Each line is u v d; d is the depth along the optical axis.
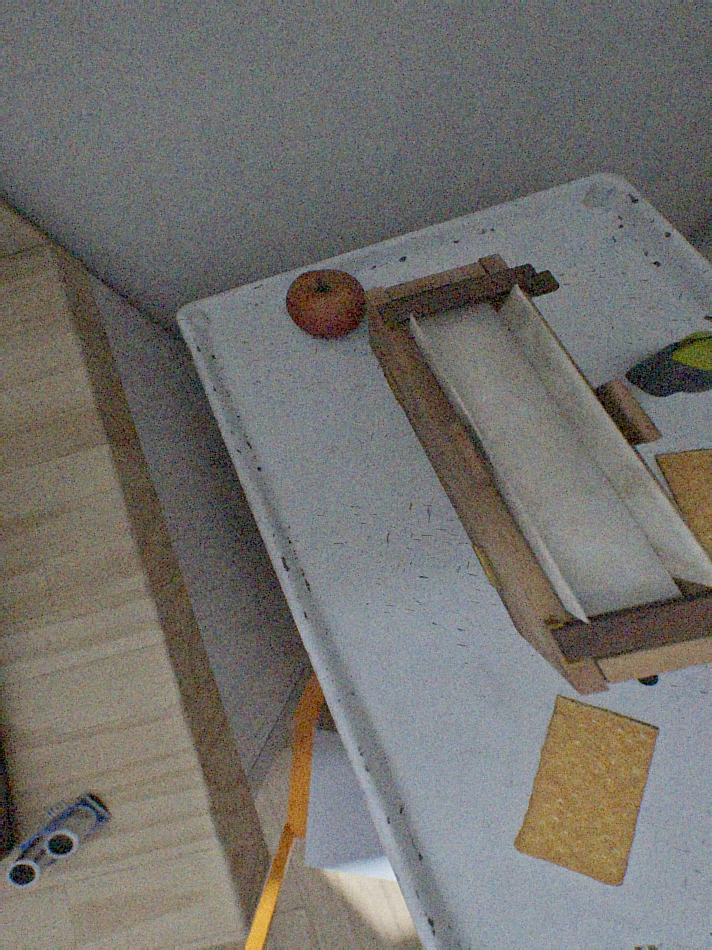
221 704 0.210
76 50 0.197
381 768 0.229
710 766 0.213
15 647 0.201
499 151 0.332
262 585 0.347
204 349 0.316
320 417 0.299
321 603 0.262
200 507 0.307
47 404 0.240
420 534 0.266
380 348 0.263
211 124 0.248
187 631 0.213
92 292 0.303
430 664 0.244
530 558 0.178
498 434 0.209
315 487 0.284
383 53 0.236
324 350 0.314
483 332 0.227
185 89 0.226
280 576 0.248
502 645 0.241
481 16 0.231
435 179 0.343
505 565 0.189
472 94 0.276
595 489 0.196
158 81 0.218
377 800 0.210
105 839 0.172
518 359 0.219
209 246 0.346
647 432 0.166
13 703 0.193
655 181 0.432
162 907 0.162
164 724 0.181
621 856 0.204
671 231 0.278
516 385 0.215
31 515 0.220
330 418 0.298
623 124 0.340
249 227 0.338
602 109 0.319
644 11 0.253
